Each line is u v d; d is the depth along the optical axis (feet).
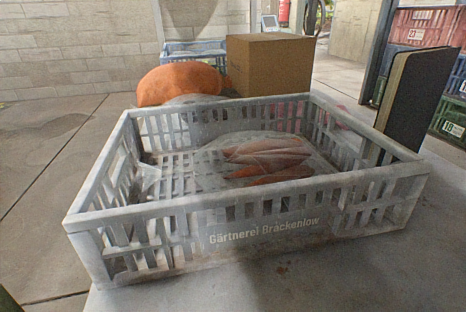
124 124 1.373
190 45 5.605
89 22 5.009
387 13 3.733
